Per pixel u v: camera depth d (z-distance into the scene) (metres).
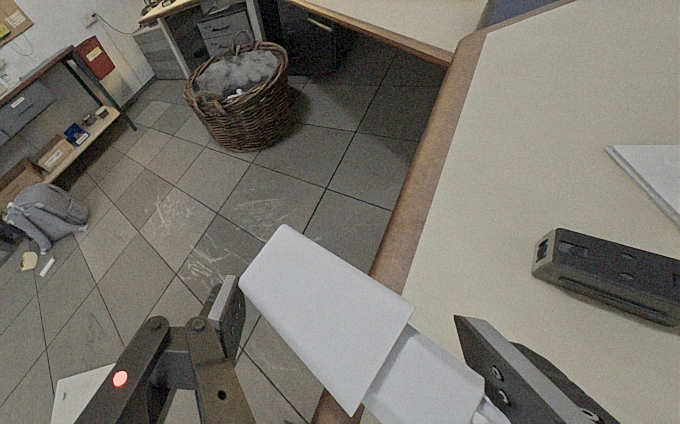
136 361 0.077
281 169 1.034
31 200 1.263
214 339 0.081
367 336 0.079
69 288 1.186
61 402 0.828
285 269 0.105
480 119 0.190
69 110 2.102
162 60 2.233
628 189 0.131
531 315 0.120
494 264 0.137
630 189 0.131
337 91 1.177
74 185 1.909
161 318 0.096
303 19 1.140
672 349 0.098
